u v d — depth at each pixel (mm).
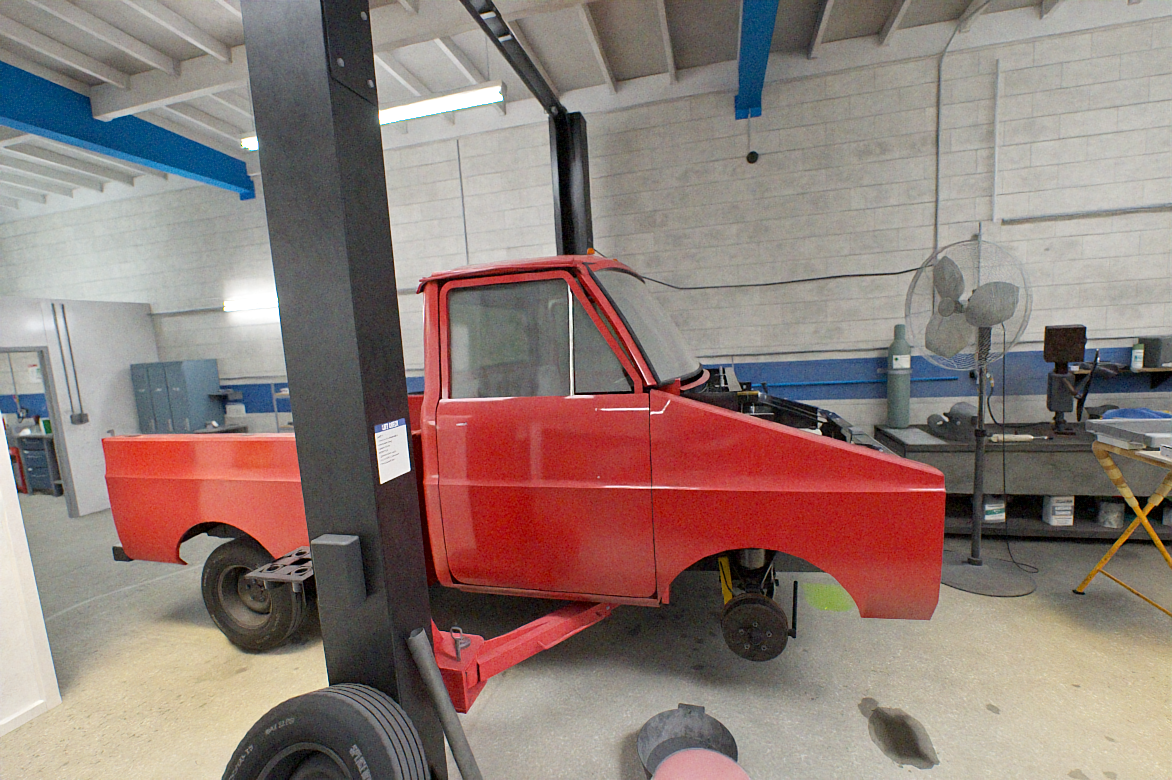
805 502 1977
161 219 6590
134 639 3235
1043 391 4387
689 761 1581
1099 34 3962
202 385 6466
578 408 2200
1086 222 4149
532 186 5286
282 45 1514
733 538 2066
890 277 4568
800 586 3437
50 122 4261
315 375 1644
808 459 1970
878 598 1992
